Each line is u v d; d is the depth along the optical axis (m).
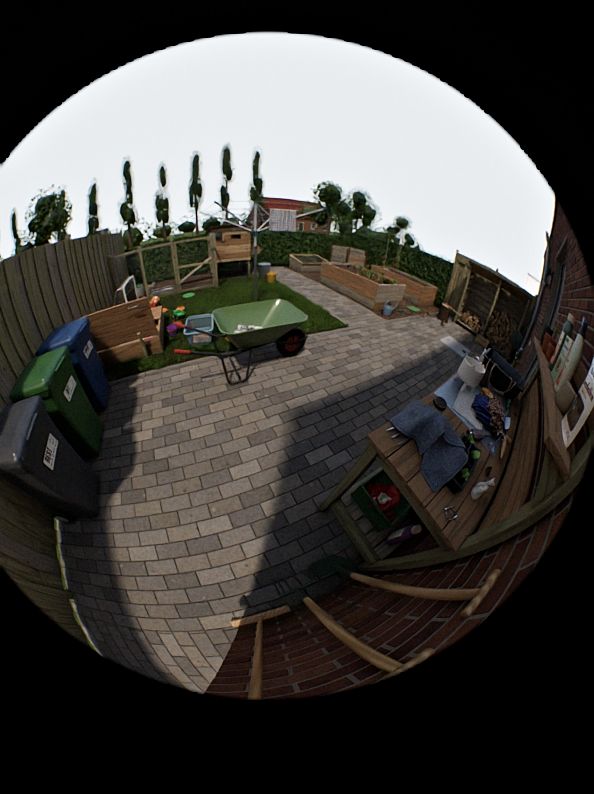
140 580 0.618
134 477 1.224
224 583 0.728
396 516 0.794
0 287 0.488
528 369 1.107
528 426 0.373
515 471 0.285
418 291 4.241
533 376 0.552
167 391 1.966
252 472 1.362
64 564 0.422
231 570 0.806
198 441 1.545
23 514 0.358
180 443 1.515
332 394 1.986
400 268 5.461
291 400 1.920
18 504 0.366
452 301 4.122
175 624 0.409
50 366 0.857
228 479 1.311
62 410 0.919
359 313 3.598
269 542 0.967
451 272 3.867
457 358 2.562
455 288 3.901
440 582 0.197
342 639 0.139
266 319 2.295
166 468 1.328
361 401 1.903
